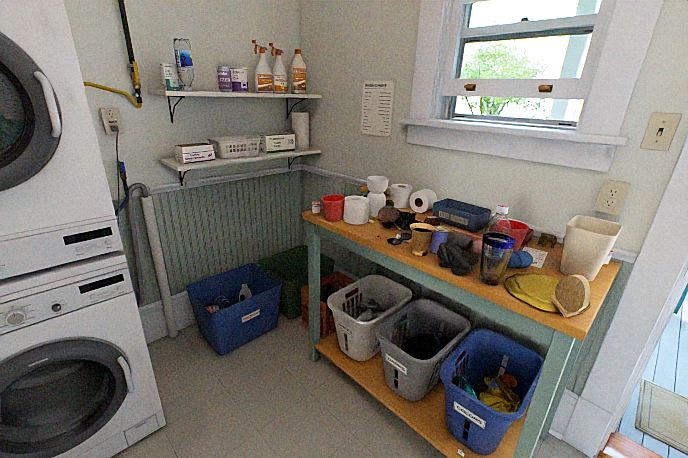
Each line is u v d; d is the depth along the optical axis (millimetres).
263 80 1864
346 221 1458
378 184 1484
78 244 1063
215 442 1441
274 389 1706
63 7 889
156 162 1745
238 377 1770
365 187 1826
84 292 1113
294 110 2249
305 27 2064
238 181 2103
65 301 1083
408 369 1413
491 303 1017
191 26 1677
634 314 1201
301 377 1783
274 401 1640
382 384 1597
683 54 978
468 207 1517
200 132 1858
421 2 1483
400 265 1246
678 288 1142
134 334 1276
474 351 1542
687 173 1019
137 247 1753
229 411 1582
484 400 1362
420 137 1653
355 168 2050
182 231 1945
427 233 1139
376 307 1875
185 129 1798
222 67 1647
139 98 1568
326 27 1941
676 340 2151
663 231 1090
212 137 1861
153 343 1986
